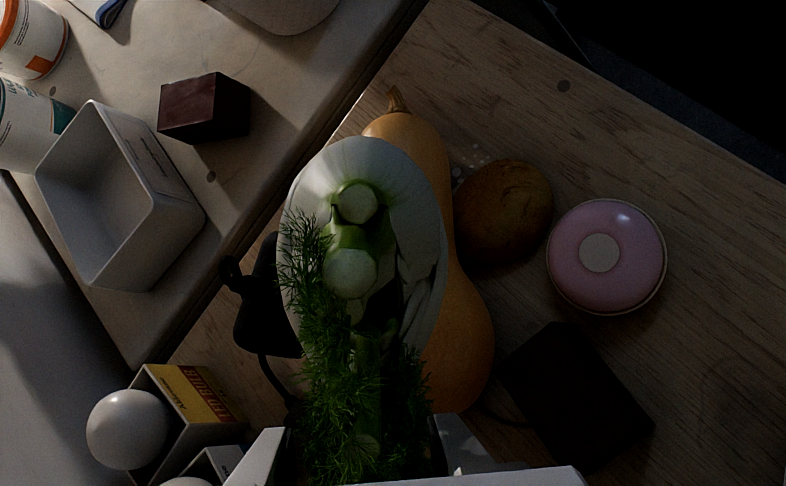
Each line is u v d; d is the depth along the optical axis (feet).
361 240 0.717
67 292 2.765
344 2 2.304
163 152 2.543
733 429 1.367
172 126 2.344
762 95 4.037
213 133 2.372
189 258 2.369
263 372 2.008
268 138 2.323
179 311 2.350
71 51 3.075
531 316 1.645
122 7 2.951
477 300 1.522
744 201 1.467
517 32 1.864
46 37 3.015
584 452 1.353
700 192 1.519
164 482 1.683
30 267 2.755
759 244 1.430
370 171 0.901
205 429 1.852
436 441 0.638
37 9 3.002
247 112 2.386
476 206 1.691
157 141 2.613
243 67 2.475
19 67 3.013
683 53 4.347
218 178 2.396
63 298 2.711
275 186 2.301
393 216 0.862
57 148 2.557
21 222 3.011
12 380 2.148
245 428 1.979
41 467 1.922
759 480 1.320
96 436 1.753
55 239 2.784
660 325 1.491
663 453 1.422
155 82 2.710
